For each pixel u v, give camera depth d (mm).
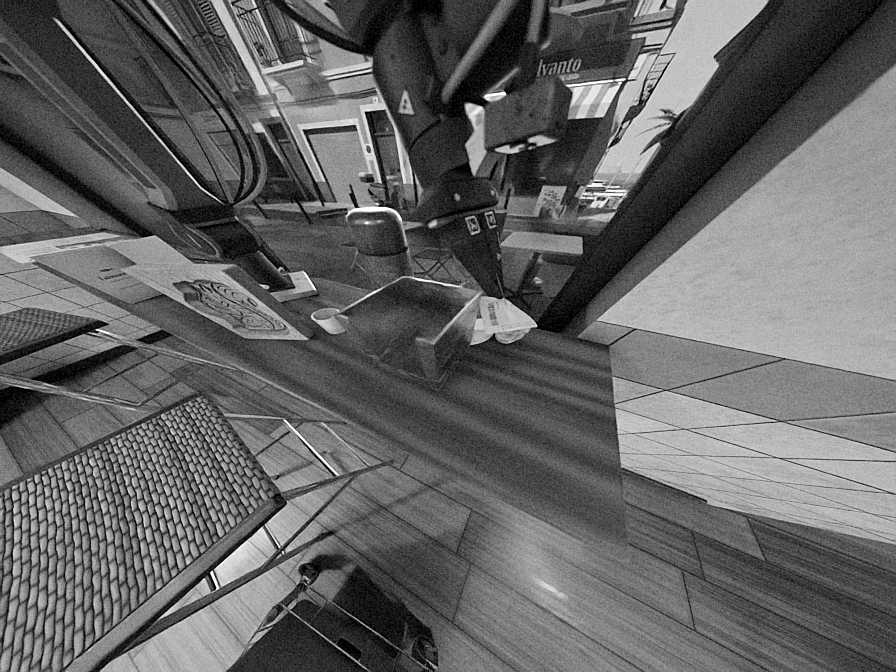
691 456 502
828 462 325
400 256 235
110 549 267
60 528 283
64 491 314
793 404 259
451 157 139
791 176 123
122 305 380
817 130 109
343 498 823
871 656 555
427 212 149
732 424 339
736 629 588
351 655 468
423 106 124
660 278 197
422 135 134
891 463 277
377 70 120
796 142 117
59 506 301
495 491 160
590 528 143
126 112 199
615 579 660
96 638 213
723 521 769
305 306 377
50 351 1227
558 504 153
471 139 133
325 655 450
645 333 256
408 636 579
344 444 788
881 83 94
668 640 574
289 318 263
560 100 105
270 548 714
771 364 226
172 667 543
